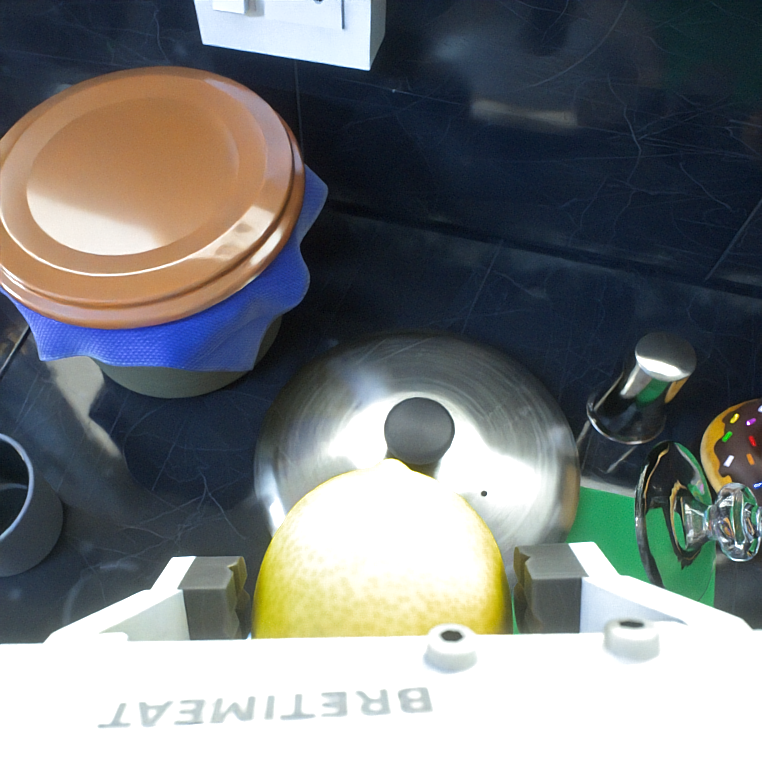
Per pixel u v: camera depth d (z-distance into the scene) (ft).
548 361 1.558
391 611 0.381
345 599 0.388
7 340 1.695
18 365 1.661
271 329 1.526
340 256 1.731
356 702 0.246
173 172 1.267
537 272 1.665
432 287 1.669
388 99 1.471
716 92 1.237
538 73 1.314
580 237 1.625
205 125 1.312
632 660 0.254
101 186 1.266
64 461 1.539
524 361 1.563
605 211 1.538
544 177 1.513
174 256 1.169
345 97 1.502
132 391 1.605
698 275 1.608
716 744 0.211
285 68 1.489
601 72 1.273
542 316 1.611
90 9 1.522
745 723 0.218
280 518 1.369
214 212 1.215
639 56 1.227
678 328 1.570
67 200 1.256
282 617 0.408
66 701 0.262
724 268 1.565
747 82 1.205
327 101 1.527
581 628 0.388
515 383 1.442
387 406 1.401
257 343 1.363
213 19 1.329
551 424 1.401
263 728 0.237
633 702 0.232
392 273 1.696
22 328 1.708
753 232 1.459
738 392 1.491
